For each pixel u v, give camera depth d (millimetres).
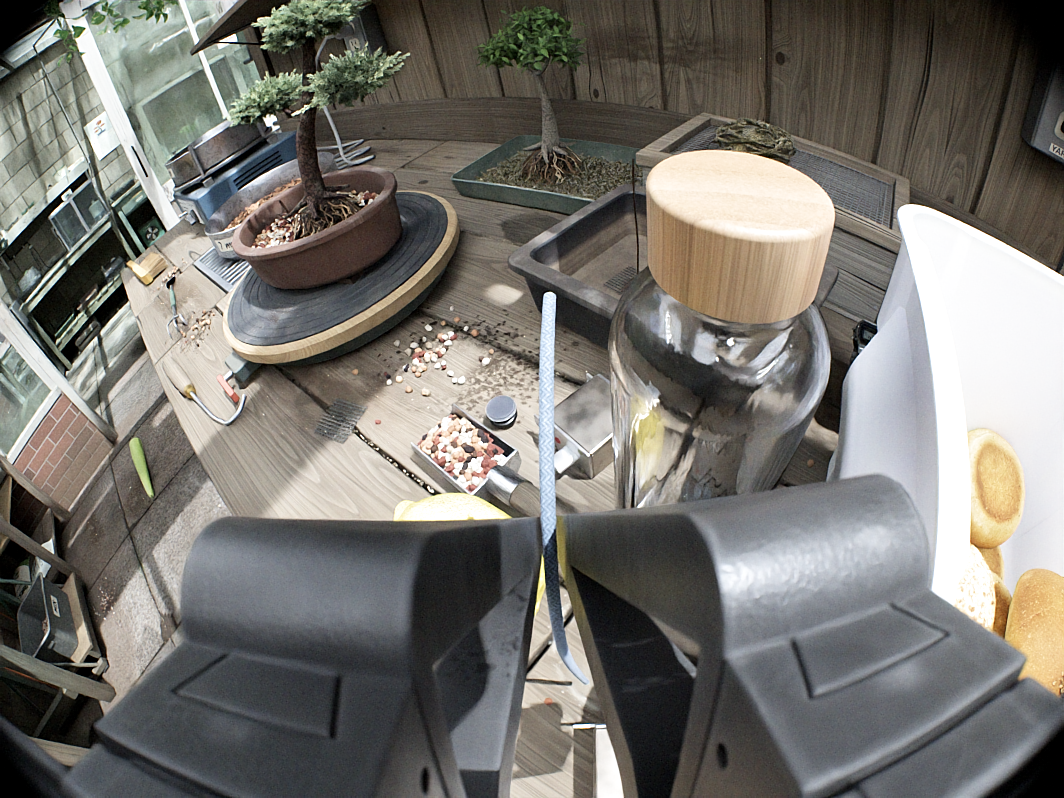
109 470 1638
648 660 59
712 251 93
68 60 491
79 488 1587
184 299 600
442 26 596
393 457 339
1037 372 135
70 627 946
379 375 394
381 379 390
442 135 756
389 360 403
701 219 90
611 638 64
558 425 294
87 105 1896
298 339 373
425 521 58
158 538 1345
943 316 103
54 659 819
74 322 2461
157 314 604
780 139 332
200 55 1261
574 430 289
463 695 55
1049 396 135
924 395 114
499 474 285
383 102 831
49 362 1309
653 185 102
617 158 566
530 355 379
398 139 840
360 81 244
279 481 341
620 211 406
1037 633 68
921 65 246
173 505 1435
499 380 366
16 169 1578
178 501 1443
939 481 75
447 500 235
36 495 1275
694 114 501
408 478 327
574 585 80
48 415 1342
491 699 54
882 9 231
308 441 362
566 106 566
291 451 359
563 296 341
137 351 2280
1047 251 249
